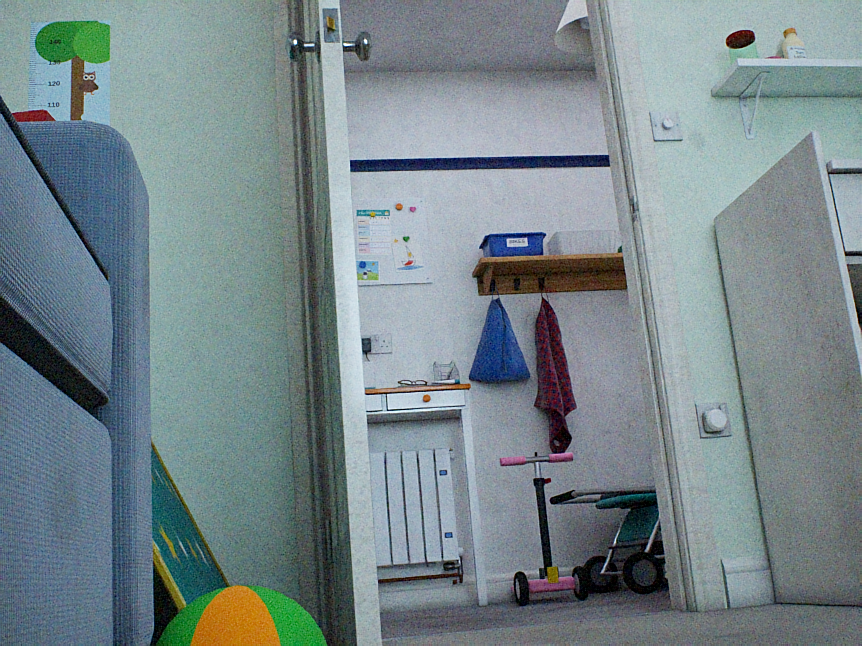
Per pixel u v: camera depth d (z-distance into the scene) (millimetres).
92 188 869
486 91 4426
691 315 2408
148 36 2423
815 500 2028
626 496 3528
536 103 4442
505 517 3912
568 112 4451
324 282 1824
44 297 578
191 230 2301
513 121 4402
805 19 2700
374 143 4283
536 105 4440
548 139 4400
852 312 1876
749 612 2025
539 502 3410
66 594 611
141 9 2441
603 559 3858
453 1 3877
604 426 4068
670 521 2300
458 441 3971
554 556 3894
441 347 4070
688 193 2500
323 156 1617
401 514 3779
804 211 2022
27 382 547
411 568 3810
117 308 853
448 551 3764
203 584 1550
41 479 567
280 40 2446
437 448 3873
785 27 2683
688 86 2588
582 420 4063
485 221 4250
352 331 1413
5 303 502
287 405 2218
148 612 862
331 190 1468
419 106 4361
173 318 2238
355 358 1402
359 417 1380
